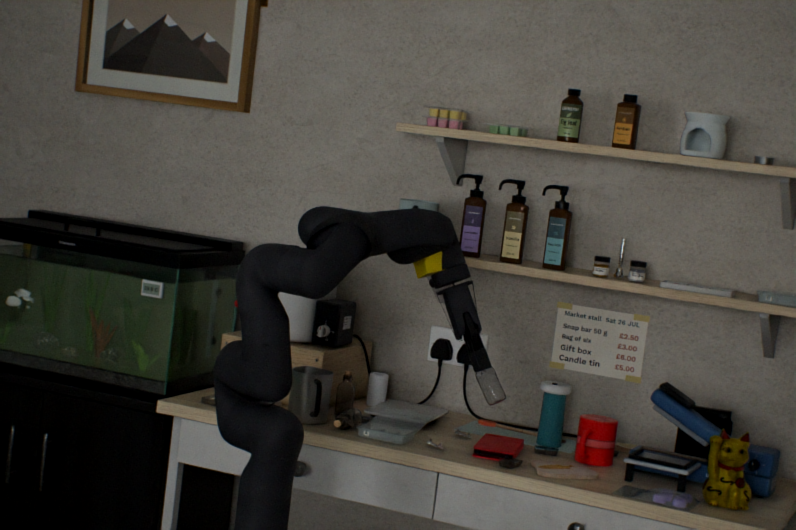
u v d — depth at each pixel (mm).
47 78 3843
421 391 3476
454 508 2912
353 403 3377
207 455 3125
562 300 3331
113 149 3776
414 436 3092
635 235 3259
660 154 3044
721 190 3182
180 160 3702
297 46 3560
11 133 3895
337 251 2514
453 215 3424
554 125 3320
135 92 3707
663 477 2992
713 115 3013
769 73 3133
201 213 3686
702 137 3107
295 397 3090
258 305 2514
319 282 2489
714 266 3196
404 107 3459
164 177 3722
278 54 3581
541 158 3335
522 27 3338
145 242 3430
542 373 3358
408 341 3483
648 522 2761
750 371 3177
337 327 3261
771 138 3137
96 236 3434
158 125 3721
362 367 3430
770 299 2984
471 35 3386
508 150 3364
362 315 3527
